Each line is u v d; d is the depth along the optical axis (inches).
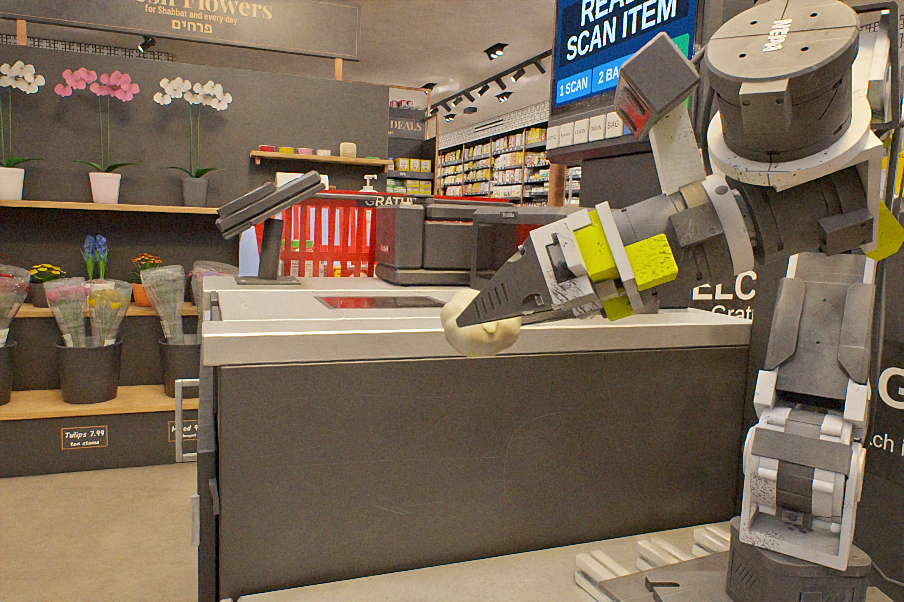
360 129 126.27
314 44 121.38
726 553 26.83
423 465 27.43
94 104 110.45
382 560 27.29
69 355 95.55
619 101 15.12
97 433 96.28
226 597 25.23
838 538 21.09
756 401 21.29
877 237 13.74
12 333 101.74
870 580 26.76
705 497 32.98
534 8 217.51
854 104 12.40
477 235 41.24
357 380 26.01
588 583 26.05
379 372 26.28
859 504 27.21
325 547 26.37
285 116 121.25
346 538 26.63
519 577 27.11
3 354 93.90
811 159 12.01
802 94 11.03
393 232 43.24
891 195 17.77
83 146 110.63
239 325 25.99
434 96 378.11
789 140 11.86
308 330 25.45
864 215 12.93
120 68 111.15
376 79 337.90
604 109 38.84
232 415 24.50
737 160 12.74
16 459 93.06
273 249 42.60
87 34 271.19
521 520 29.40
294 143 122.37
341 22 122.57
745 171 12.50
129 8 110.43
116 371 100.23
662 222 14.03
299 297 35.78
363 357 25.98
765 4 12.24
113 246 113.98
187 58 307.18
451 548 28.35
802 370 21.19
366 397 26.22
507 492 28.98
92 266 108.48
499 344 15.44
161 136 114.53
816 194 13.18
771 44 11.44
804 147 11.94
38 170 108.79
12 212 108.23
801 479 19.69
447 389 27.39
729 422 32.94
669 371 31.26
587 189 42.12
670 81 12.29
